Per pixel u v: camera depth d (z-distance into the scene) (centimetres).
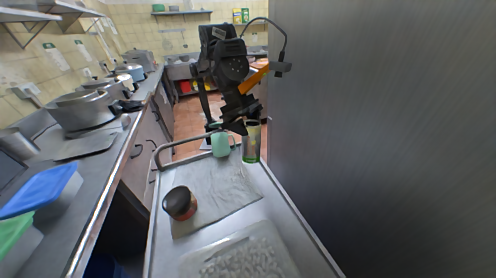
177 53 342.1
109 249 83.6
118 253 88.1
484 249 22.3
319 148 49.3
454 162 22.7
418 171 27.0
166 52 333.5
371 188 36.2
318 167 52.4
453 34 19.7
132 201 72.5
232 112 32.8
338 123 39.9
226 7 332.6
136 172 79.7
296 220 44.9
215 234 43.2
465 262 24.5
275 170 90.0
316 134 48.9
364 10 28.0
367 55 29.5
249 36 381.1
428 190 26.4
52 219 46.1
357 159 37.6
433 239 27.7
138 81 193.9
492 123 18.9
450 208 24.5
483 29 17.7
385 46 26.6
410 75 24.6
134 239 87.1
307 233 41.6
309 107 48.5
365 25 28.5
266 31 390.3
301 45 44.6
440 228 26.3
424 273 30.6
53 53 125.1
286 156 72.2
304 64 45.5
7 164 59.7
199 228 44.8
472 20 18.2
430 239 28.1
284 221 44.9
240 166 64.0
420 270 31.1
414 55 23.6
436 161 24.5
